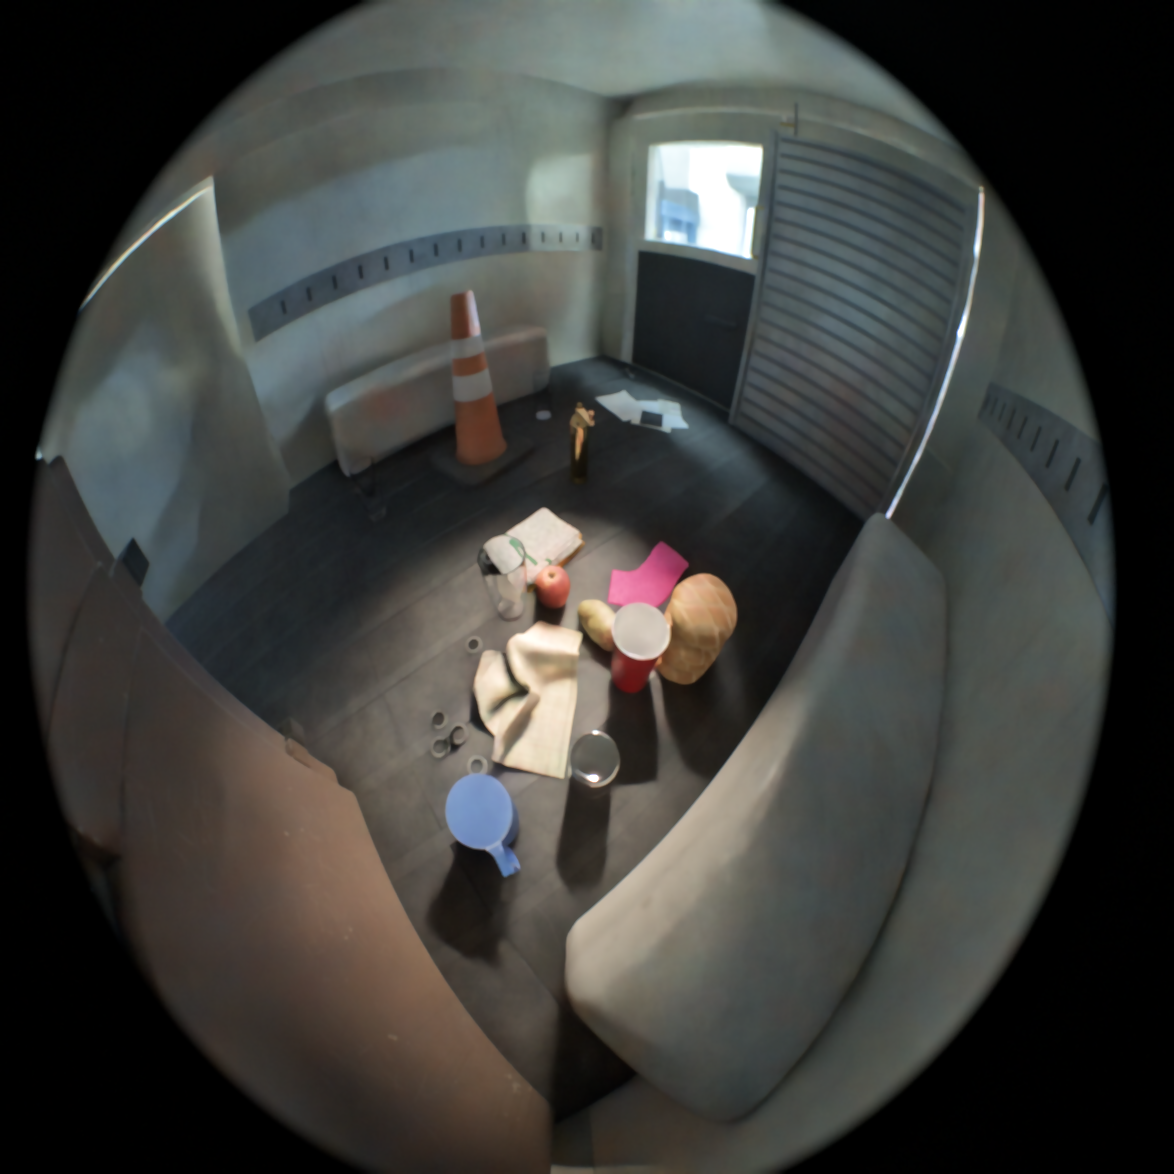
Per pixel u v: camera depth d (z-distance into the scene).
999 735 0.119
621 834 0.433
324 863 0.246
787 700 0.344
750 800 0.246
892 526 0.473
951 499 0.517
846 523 0.867
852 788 0.225
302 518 0.879
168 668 0.135
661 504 0.868
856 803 0.215
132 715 0.074
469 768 0.486
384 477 0.976
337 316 0.792
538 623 0.645
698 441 1.091
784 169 0.459
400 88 0.302
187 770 0.117
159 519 0.605
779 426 1.045
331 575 0.729
